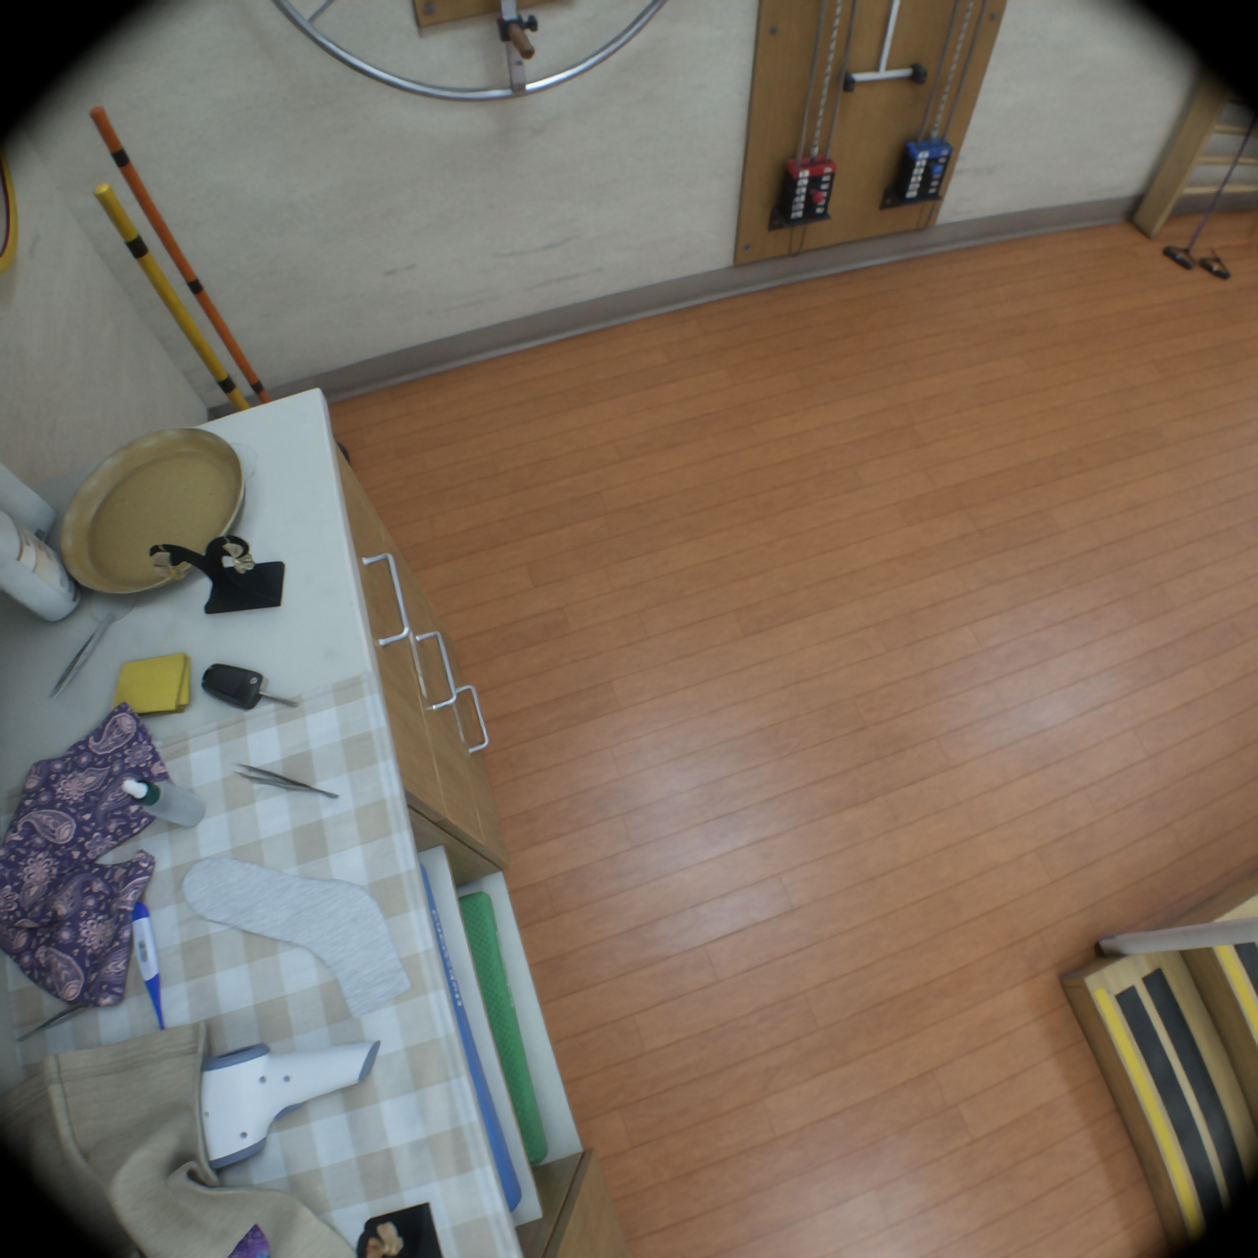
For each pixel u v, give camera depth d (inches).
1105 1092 49.56
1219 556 69.92
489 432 77.90
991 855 57.77
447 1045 22.95
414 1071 22.59
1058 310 85.87
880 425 77.51
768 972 54.39
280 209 59.95
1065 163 83.32
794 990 53.78
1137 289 88.11
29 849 24.85
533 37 54.53
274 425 34.75
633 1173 48.52
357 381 79.69
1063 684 64.14
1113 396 79.49
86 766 26.98
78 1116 20.72
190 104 49.30
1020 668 64.91
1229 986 45.55
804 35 60.22
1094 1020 49.64
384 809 26.41
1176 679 64.10
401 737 32.83
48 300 46.62
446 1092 22.32
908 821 59.16
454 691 43.86
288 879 25.23
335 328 72.91
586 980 54.37
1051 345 83.06
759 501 73.35
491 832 49.68
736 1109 50.27
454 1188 21.06
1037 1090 49.96
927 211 83.71
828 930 55.62
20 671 29.14
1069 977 51.69
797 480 74.42
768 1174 48.29
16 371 41.04
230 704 28.35
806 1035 52.37
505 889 52.96
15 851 24.51
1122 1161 47.24
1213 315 86.34
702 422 78.00
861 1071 51.15
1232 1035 45.94
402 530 72.54
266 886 25.12
